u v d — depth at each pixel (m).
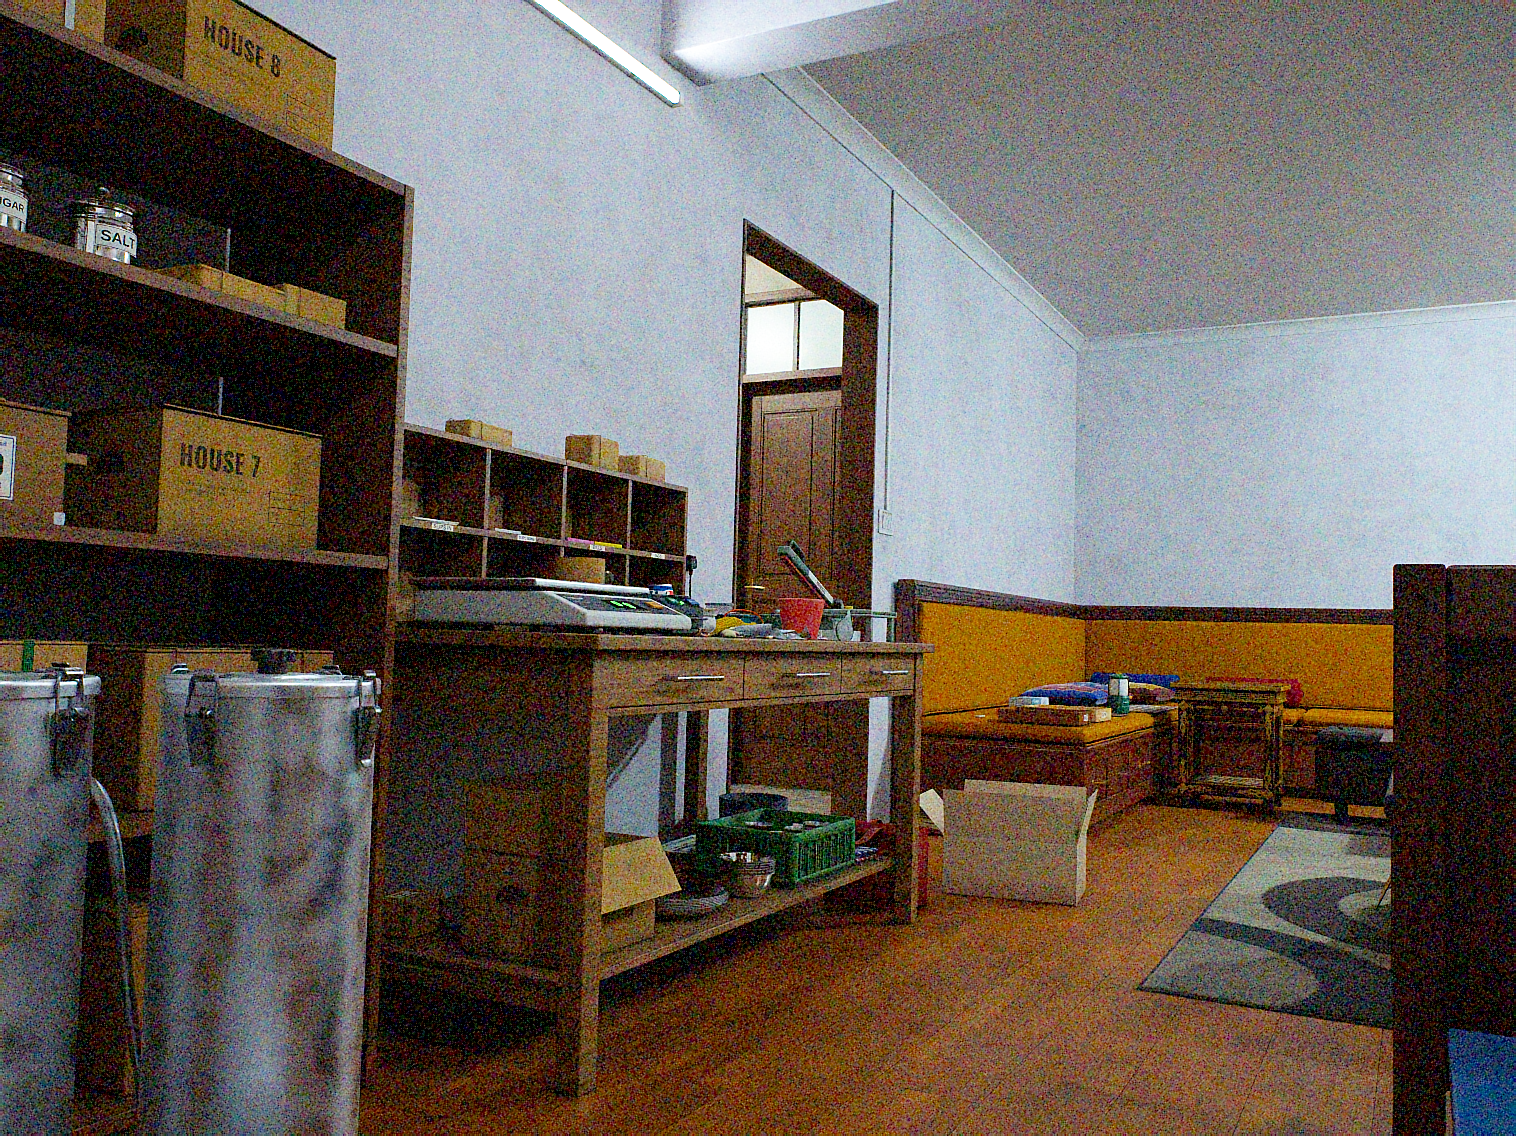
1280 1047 2.401
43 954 0.799
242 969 0.850
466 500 2.540
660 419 3.671
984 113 4.656
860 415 5.117
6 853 0.777
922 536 5.589
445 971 2.213
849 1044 2.345
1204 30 3.986
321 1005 0.879
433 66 2.829
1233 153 4.963
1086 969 2.942
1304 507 7.378
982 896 3.753
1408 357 7.164
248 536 1.949
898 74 4.357
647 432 3.609
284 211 2.220
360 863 0.917
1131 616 7.721
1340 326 7.326
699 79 3.816
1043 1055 2.314
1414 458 7.119
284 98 1.995
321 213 2.219
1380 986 2.836
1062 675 7.317
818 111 4.571
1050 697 6.326
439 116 2.846
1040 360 7.307
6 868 0.777
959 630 5.695
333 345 2.027
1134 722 5.713
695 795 3.696
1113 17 3.921
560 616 2.114
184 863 0.856
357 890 0.914
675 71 3.743
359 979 0.921
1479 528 6.945
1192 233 5.928
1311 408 7.392
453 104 2.887
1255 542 7.495
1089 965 2.979
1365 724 6.419
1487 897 1.319
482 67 2.976
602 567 2.340
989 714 5.587
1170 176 5.223
